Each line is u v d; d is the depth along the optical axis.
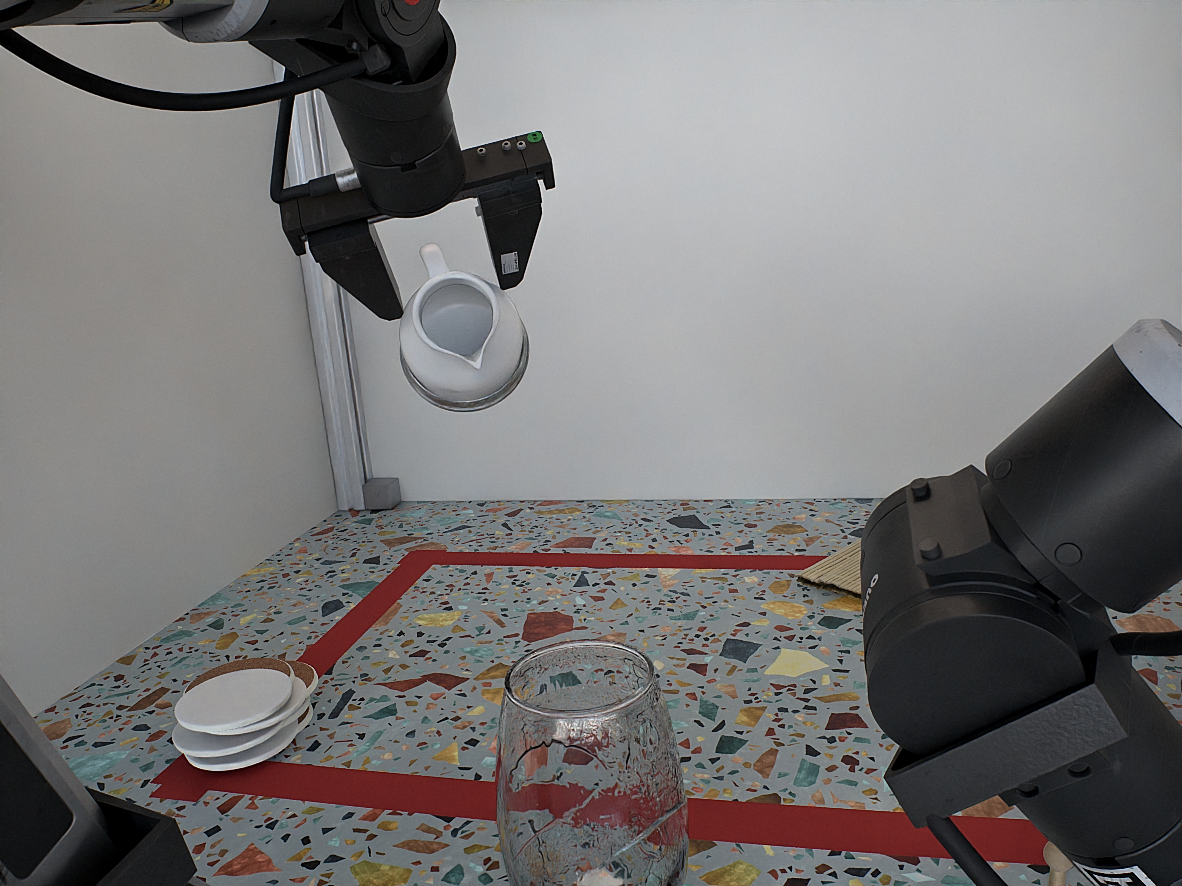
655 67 1.044
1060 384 1.032
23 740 0.225
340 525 1.183
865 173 1.022
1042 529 0.230
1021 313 1.022
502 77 1.086
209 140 0.985
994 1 0.947
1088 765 0.246
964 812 0.537
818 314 1.074
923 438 1.083
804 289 1.071
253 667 0.710
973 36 0.960
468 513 1.190
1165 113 0.936
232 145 1.026
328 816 0.585
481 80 1.093
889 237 1.034
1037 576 0.238
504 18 1.068
